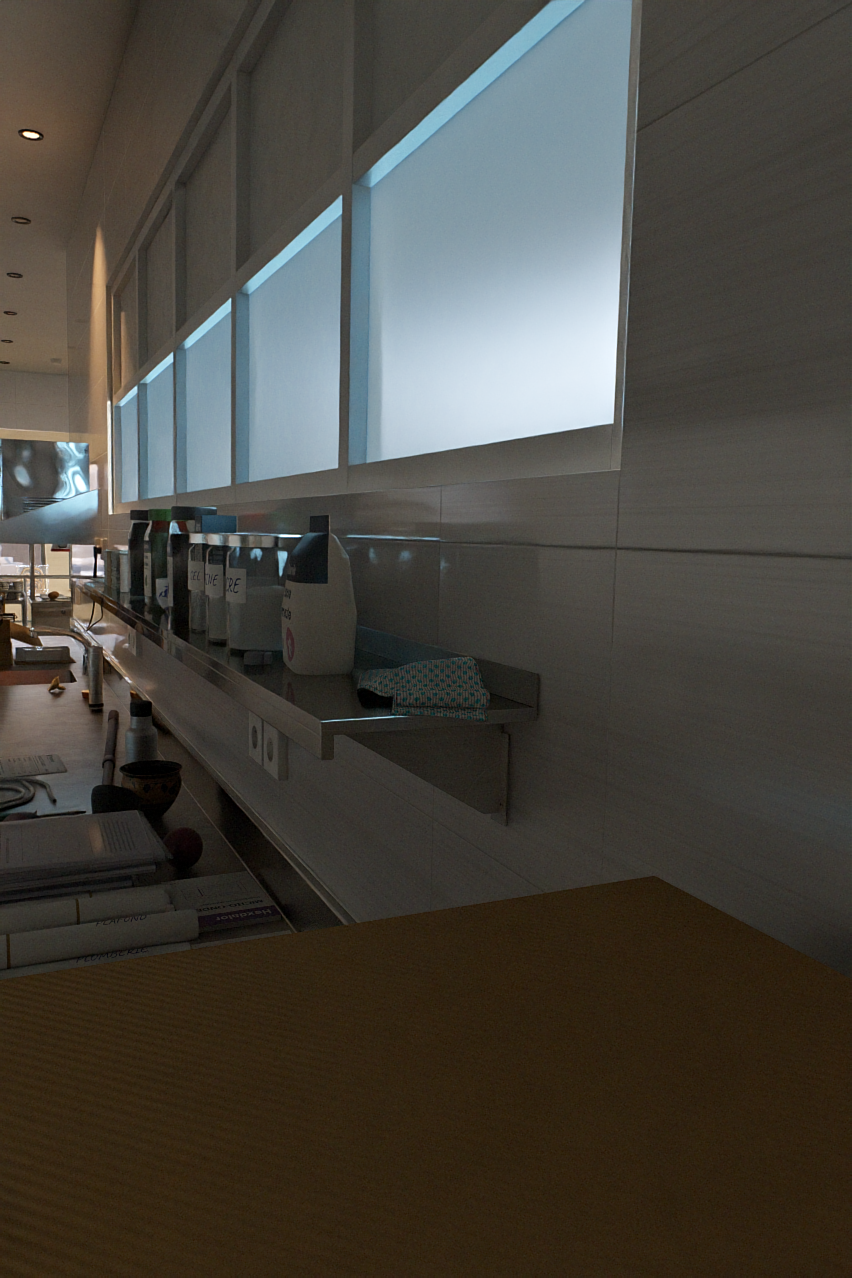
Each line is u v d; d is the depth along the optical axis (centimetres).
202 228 223.8
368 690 88.1
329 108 141.7
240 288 182.4
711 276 61.9
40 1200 28.8
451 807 99.0
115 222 329.3
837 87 52.5
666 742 67.2
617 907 52.8
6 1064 36.0
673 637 66.2
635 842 70.7
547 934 49.0
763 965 46.0
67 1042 37.7
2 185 421.7
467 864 96.0
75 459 387.7
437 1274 26.3
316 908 135.0
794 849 56.7
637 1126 33.1
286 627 100.6
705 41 61.9
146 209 272.7
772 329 57.3
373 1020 39.9
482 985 43.3
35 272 564.9
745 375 59.4
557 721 80.1
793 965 46.1
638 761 70.2
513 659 86.5
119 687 334.6
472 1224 28.2
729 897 61.8
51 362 854.8
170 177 245.2
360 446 131.1
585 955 46.7
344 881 129.9
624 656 71.4
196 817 201.3
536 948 47.3
